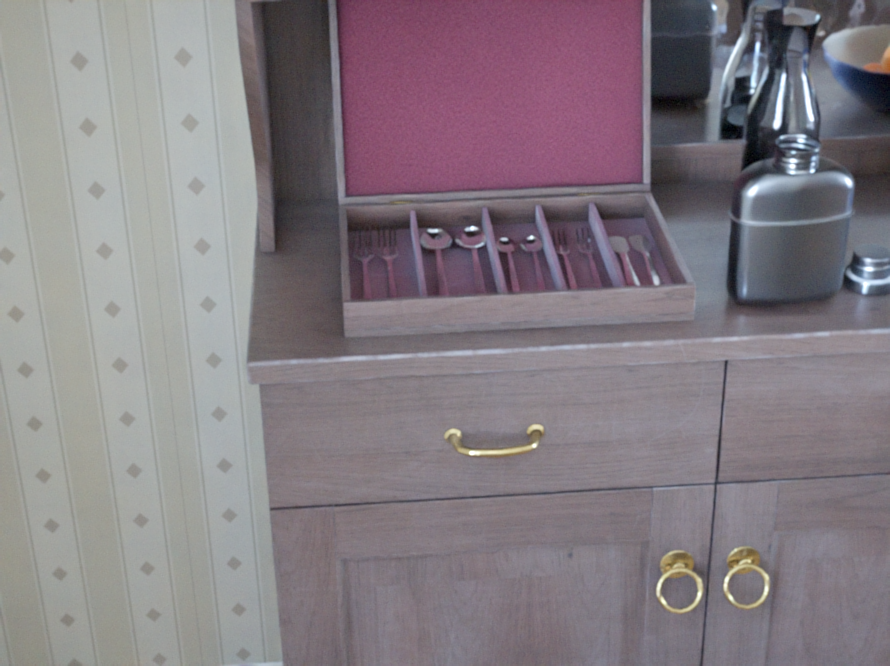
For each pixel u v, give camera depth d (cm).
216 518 235.6
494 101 197.1
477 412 178.6
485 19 194.4
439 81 196.0
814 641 199.4
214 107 204.4
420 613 192.1
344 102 195.7
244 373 223.9
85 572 238.4
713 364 178.1
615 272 182.3
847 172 175.6
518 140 198.6
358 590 190.2
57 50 199.0
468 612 192.7
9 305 215.7
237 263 215.5
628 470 184.2
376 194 198.8
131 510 233.6
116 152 206.3
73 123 203.9
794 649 199.9
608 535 188.6
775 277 178.6
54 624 242.7
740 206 175.3
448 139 197.9
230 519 235.9
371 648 194.4
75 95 202.1
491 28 194.8
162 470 230.7
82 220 210.5
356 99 195.7
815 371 179.7
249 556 239.5
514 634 194.9
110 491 231.7
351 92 195.5
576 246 193.8
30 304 215.9
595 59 196.7
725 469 185.3
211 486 232.7
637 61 197.2
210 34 199.6
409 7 193.4
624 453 183.0
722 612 195.8
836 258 179.3
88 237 211.8
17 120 203.0
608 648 197.3
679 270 180.9
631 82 197.8
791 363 178.9
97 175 207.6
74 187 208.2
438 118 197.1
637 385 178.6
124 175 207.9
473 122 197.6
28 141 204.5
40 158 205.8
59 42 198.5
